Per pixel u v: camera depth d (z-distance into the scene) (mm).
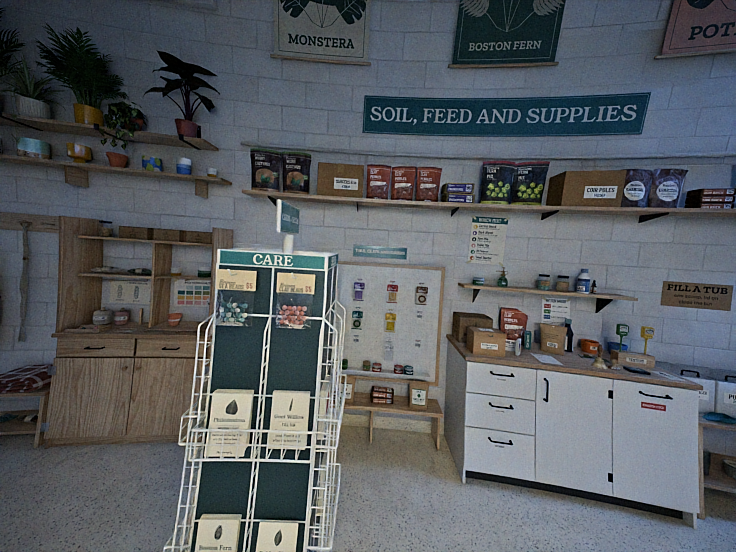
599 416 2437
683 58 2840
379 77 2891
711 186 2887
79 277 2846
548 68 2859
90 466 2591
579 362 2570
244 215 2988
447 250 2961
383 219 2959
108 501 2287
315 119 2924
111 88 2872
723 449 3002
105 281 3051
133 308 3060
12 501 2348
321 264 775
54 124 2766
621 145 2881
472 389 2450
